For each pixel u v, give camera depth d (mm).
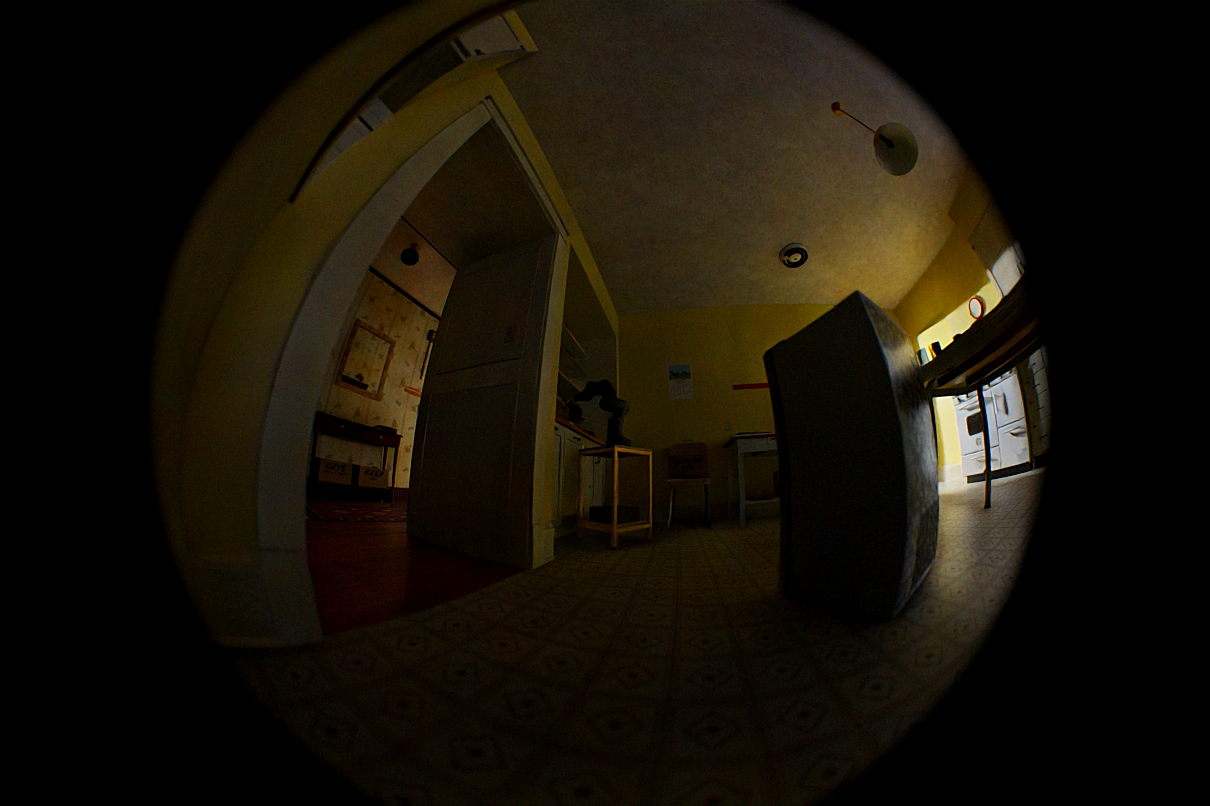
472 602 656
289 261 244
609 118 1105
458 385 1481
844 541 464
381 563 762
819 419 618
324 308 348
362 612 395
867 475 437
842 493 507
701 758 132
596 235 2213
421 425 1506
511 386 1351
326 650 196
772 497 2235
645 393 3140
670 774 113
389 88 212
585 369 3322
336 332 386
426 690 236
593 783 107
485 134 845
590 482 2453
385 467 2467
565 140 1279
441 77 259
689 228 2045
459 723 185
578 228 2087
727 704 239
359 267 416
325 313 353
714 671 345
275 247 198
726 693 269
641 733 207
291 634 152
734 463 2637
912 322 1891
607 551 1479
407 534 1313
